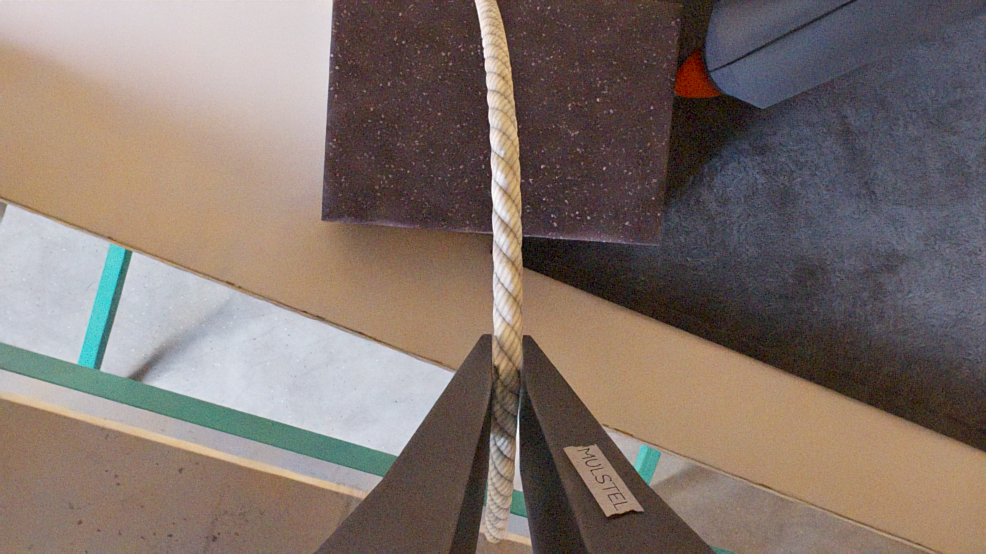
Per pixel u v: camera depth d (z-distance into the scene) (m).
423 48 0.189
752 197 0.225
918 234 0.230
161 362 0.996
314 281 0.221
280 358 1.006
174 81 0.212
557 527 0.082
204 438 0.199
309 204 0.219
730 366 0.233
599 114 0.193
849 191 0.227
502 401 0.105
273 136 0.216
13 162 0.212
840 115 0.224
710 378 0.233
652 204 0.195
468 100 0.191
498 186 0.103
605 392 0.231
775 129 0.223
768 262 0.228
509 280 0.100
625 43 0.191
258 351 1.003
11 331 0.978
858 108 0.224
